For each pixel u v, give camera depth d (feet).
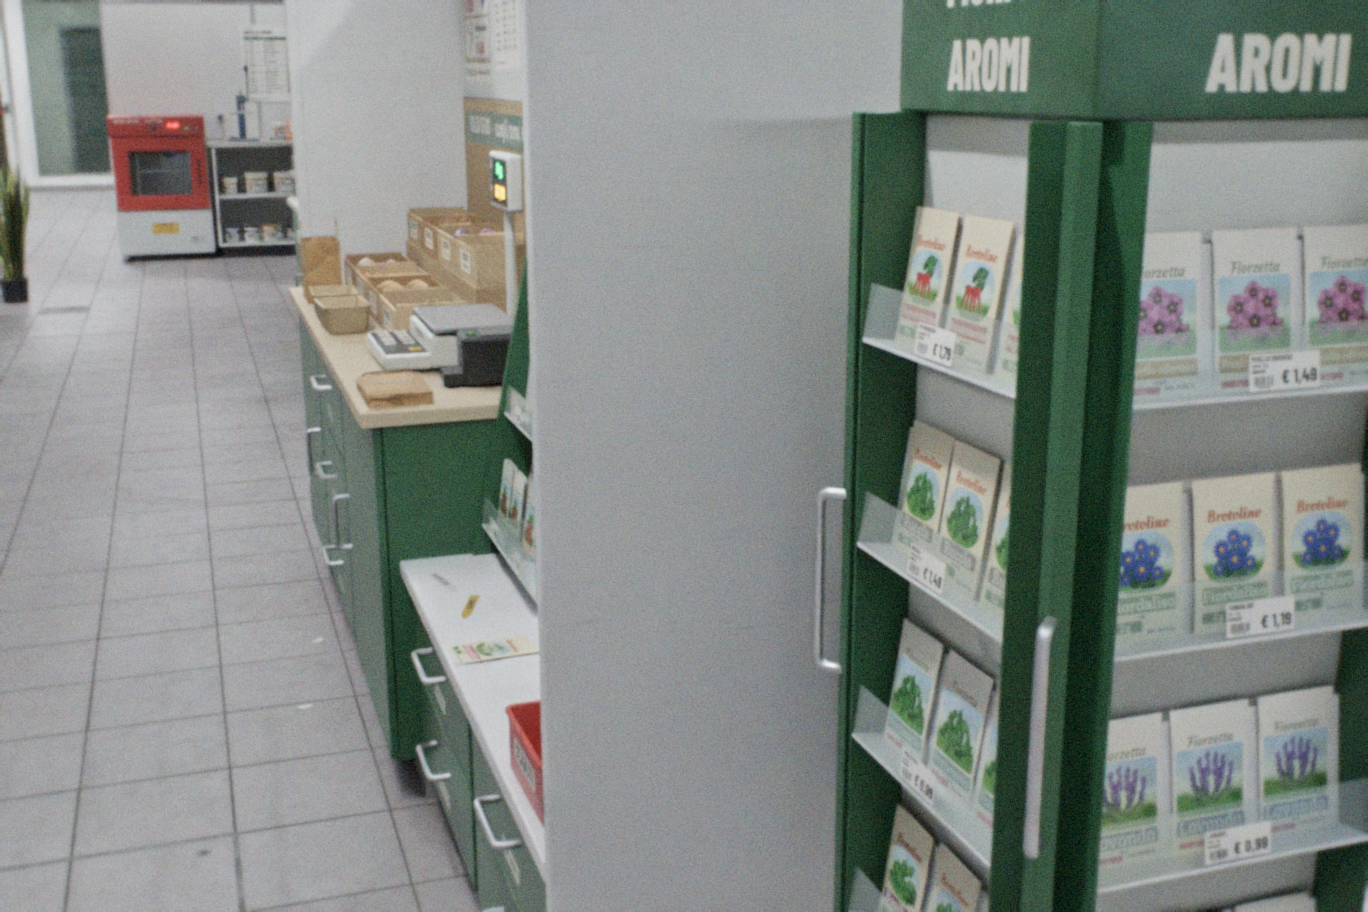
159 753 10.689
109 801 9.984
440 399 9.572
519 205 10.457
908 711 5.077
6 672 12.154
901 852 5.279
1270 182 4.096
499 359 9.893
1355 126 4.141
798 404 5.665
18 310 30.946
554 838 5.774
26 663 12.339
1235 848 4.368
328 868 9.129
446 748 8.667
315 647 12.657
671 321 5.424
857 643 5.167
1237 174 4.055
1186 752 4.423
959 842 4.984
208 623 13.224
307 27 14.117
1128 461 3.910
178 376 24.076
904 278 4.892
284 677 12.026
